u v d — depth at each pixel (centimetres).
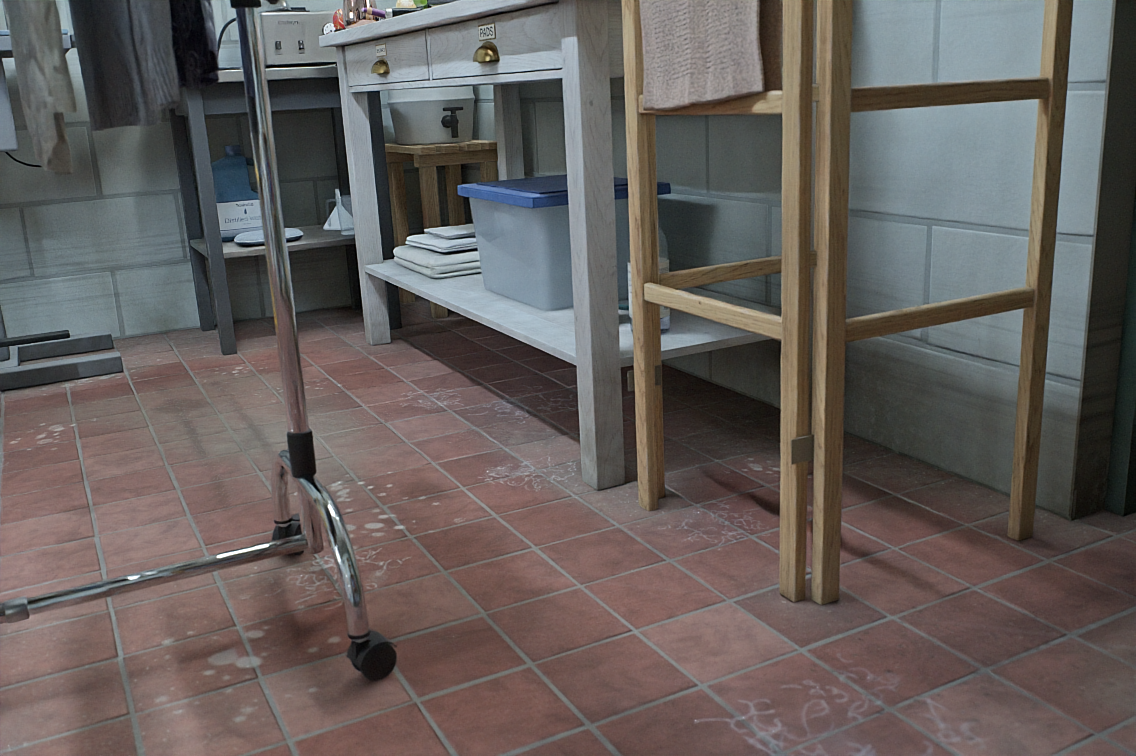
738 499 181.8
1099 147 150.9
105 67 114.8
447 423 231.7
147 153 325.5
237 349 311.1
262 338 323.8
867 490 182.7
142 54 101.5
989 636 134.1
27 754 119.7
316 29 300.0
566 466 201.8
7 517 190.6
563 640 138.5
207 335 332.7
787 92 128.4
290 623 146.8
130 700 130.0
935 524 167.8
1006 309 147.8
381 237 318.2
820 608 143.4
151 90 102.7
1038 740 112.9
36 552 175.0
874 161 191.4
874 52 187.0
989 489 180.5
